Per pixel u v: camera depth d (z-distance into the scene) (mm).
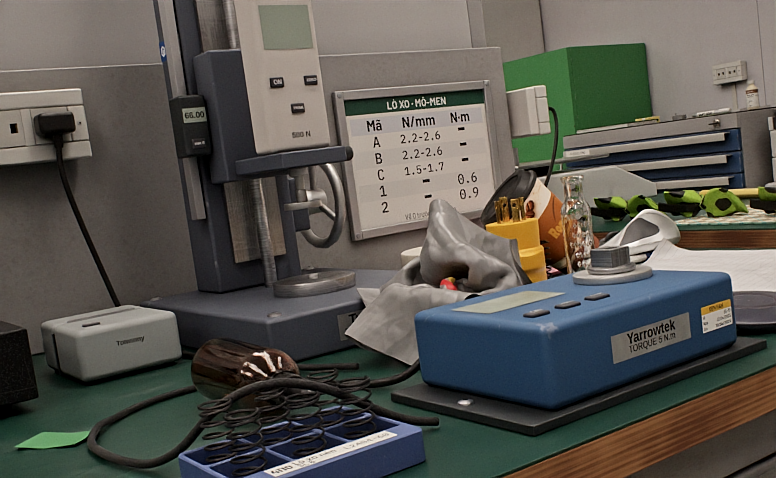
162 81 1023
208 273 944
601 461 458
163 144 1024
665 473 517
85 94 974
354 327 682
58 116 894
